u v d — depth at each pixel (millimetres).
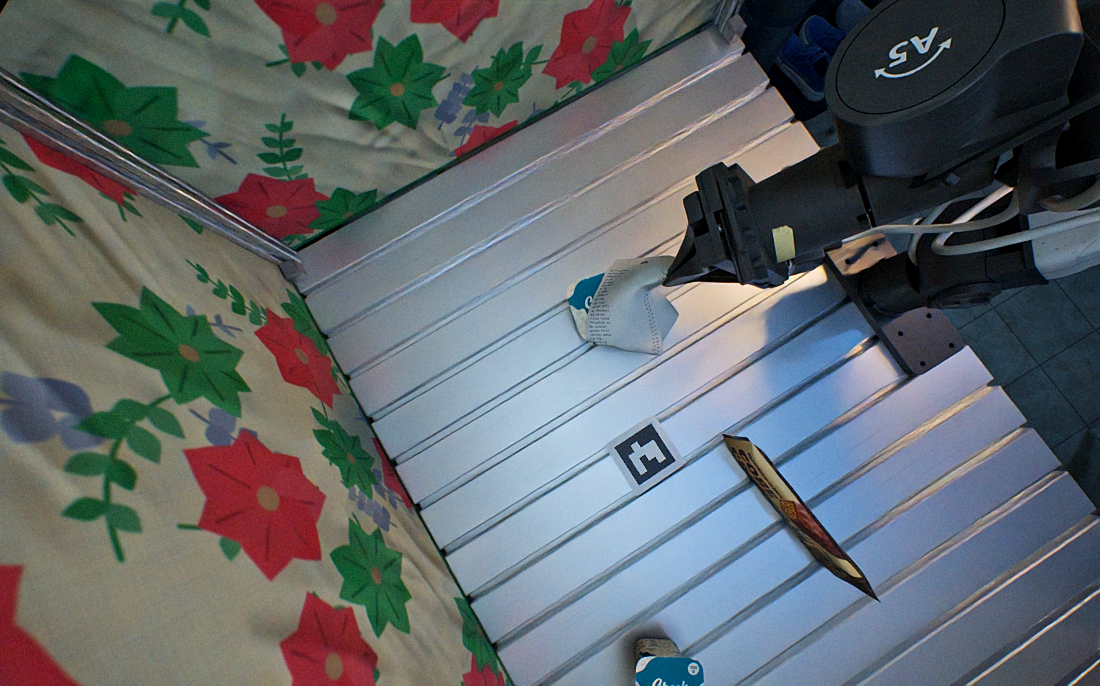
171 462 206
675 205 480
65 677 133
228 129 312
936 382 457
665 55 506
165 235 301
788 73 1446
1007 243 246
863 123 169
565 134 490
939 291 363
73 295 209
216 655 176
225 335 299
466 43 355
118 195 280
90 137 258
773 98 501
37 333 184
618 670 413
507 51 385
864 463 456
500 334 457
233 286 344
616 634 424
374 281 462
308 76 309
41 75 234
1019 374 1338
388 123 384
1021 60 147
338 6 280
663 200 481
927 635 424
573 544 428
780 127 509
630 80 501
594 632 417
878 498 440
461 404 446
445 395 447
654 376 453
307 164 376
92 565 155
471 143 470
